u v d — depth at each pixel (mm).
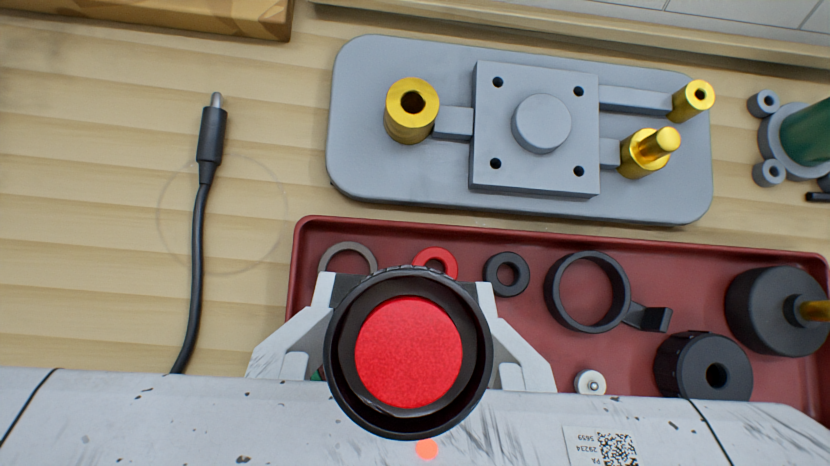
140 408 94
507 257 225
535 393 108
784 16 256
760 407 110
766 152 264
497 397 105
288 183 229
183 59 232
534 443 96
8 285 205
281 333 123
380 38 235
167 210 219
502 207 229
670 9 251
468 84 237
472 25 256
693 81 234
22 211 211
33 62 222
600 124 243
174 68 230
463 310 68
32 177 214
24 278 206
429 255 220
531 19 243
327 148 222
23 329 203
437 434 60
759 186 264
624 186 239
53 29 226
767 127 263
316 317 129
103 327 207
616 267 227
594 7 250
